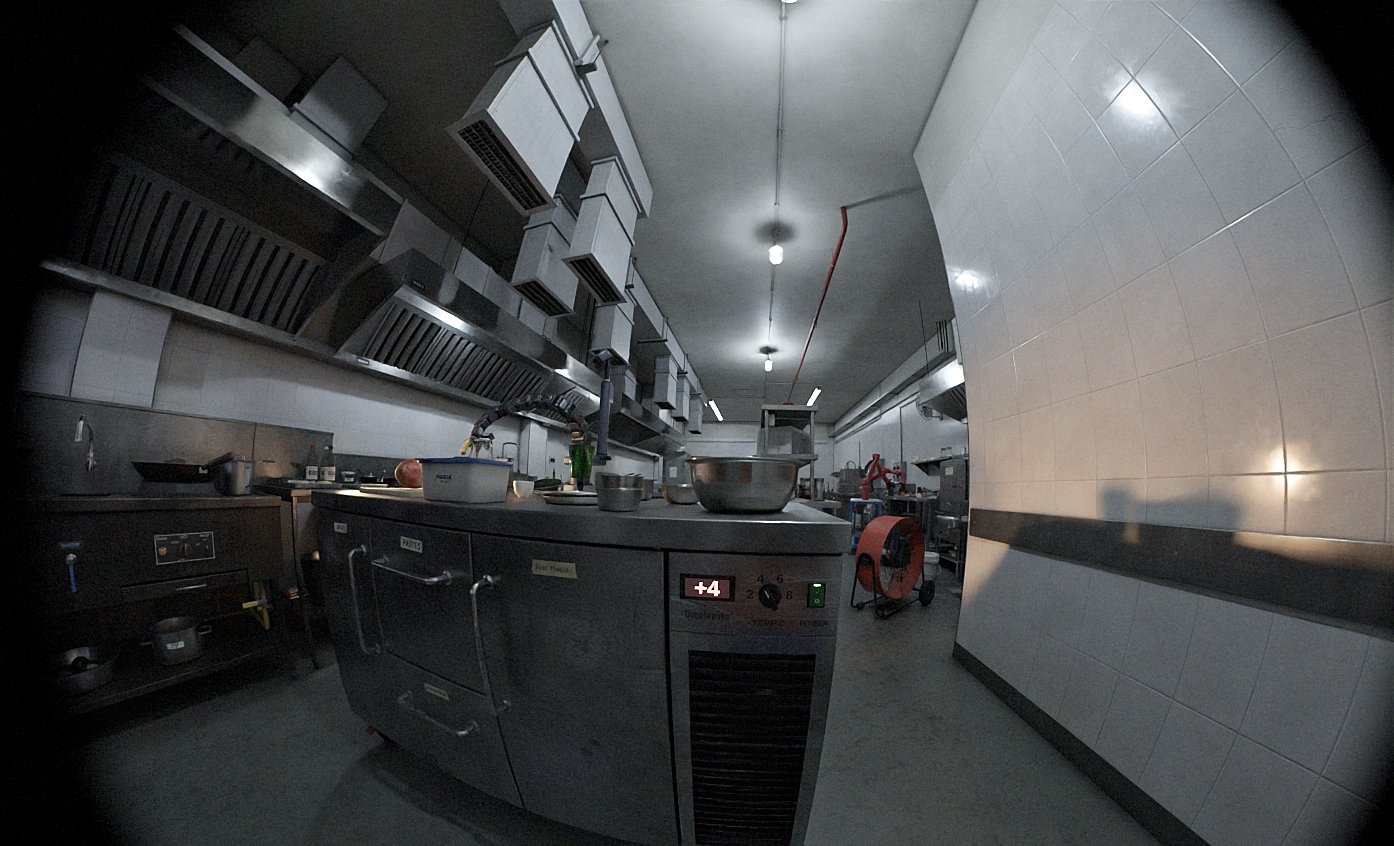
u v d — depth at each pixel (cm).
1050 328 90.9
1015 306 109.0
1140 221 40.4
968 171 113.5
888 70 102.6
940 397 375.6
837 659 169.0
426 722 53.2
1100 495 73.6
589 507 62.5
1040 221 80.6
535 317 304.5
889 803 69.1
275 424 94.1
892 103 125.3
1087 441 79.3
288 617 95.6
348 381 145.3
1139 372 55.2
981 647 131.5
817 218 252.9
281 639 62.1
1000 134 81.3
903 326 446.4
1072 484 86.7
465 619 52.1
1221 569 29.8
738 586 48.4
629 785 49.0
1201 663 29.9
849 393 830.1
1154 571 49.9
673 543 47.6
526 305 286.0
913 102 120.4
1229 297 22.9
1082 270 68.6
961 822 55.2
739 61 109.7
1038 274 90.6
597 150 146.7
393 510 52.5
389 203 78.6
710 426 1261.2
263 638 57.3
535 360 263.3
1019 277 102.2
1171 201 28.5
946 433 443.0
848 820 65.4
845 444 1056.2
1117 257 52.9
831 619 47.3
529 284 197.1
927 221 230.6
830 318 449.9
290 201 47.9
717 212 252.1
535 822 56.8
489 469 59.4
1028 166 74.9
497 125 63.9
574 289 226.7
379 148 101.1
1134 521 59.4
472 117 57.0
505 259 282.9
